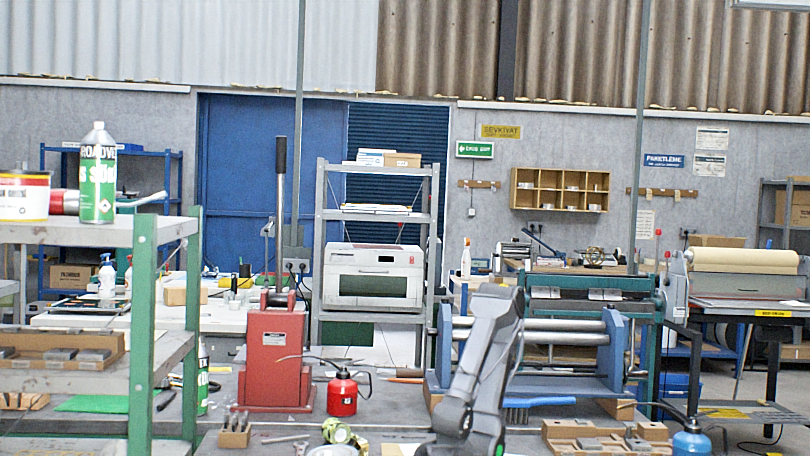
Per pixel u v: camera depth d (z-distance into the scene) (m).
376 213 3.797
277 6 6.349
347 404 1.978
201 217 1.795
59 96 6.209
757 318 4.241
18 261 2.227
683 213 6.622
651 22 6.528
